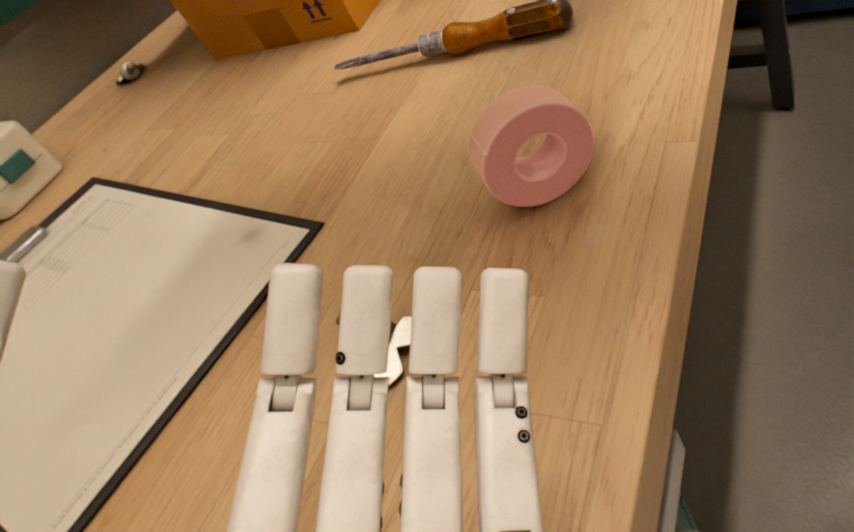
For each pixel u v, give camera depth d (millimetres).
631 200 370
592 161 405
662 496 297
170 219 515
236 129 600
